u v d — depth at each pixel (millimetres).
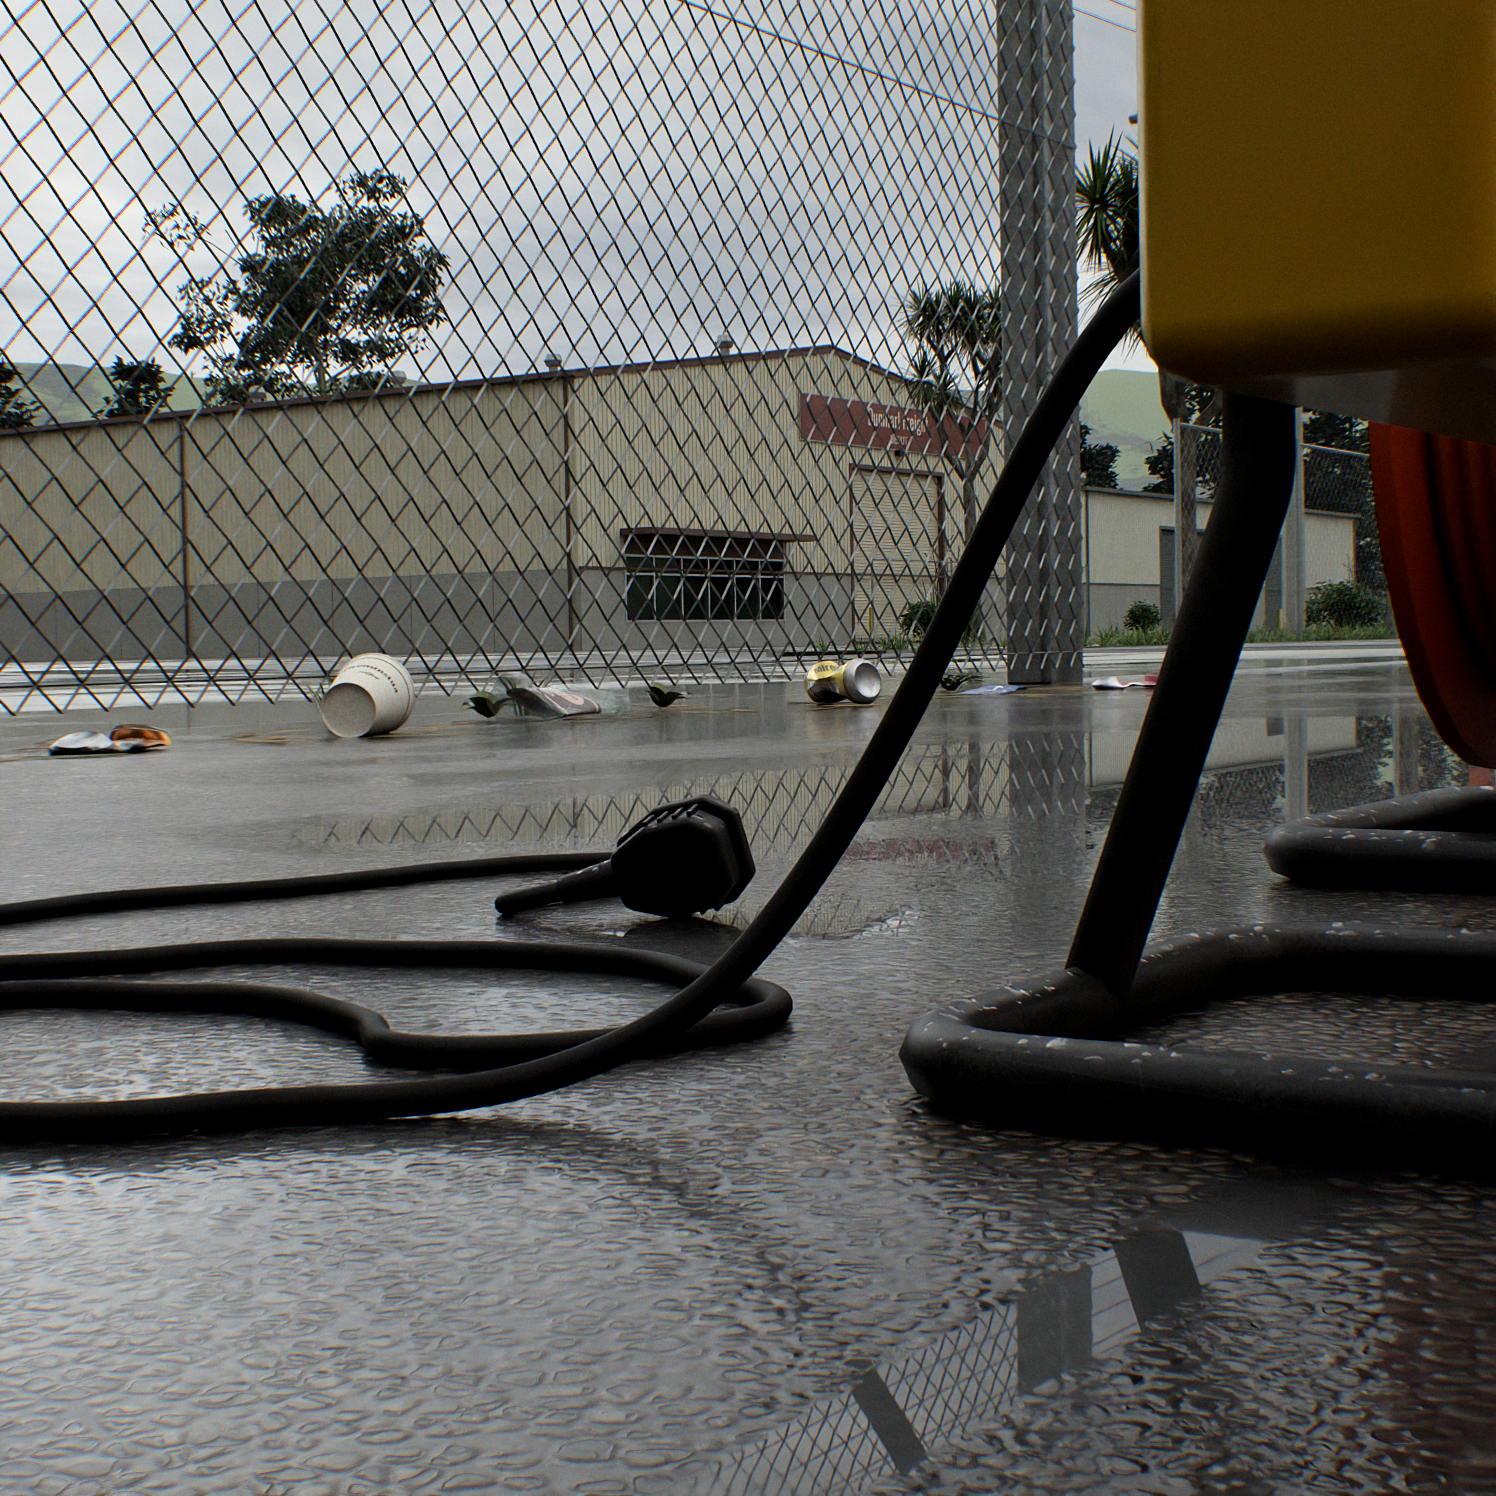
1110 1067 403
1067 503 4321
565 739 2214
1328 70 369
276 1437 258
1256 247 377
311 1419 264
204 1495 241
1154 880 497
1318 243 371
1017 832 1047
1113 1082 401
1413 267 363
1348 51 367
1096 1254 328
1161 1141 401
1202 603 483
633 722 2668
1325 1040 497
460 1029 535
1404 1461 243
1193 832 1028
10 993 578
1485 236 358
